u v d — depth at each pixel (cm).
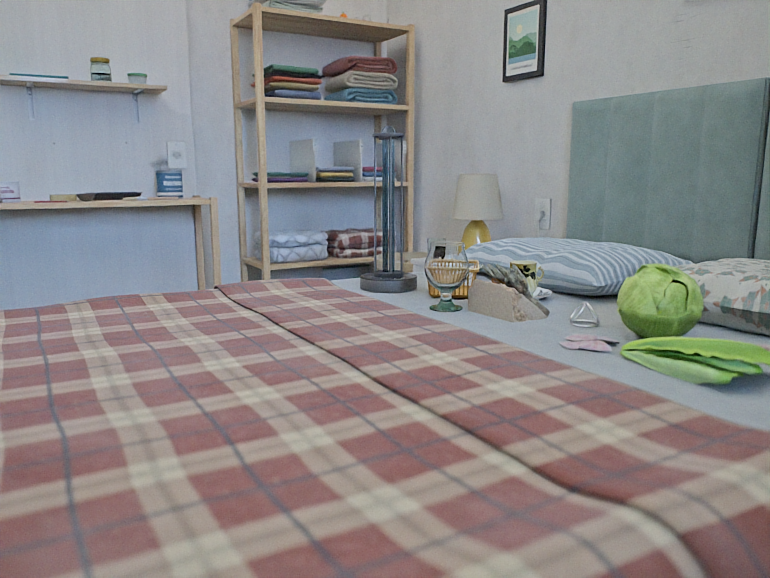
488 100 269.4
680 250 190.8
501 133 264.3
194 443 74.7
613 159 208.5
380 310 144.3
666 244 194.4
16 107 251.1
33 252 262.2
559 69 233.8
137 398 89.6
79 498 62.0
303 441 75.2
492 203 247.4
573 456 69.6
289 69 279.6
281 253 290.5
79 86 251.8
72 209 266.9
